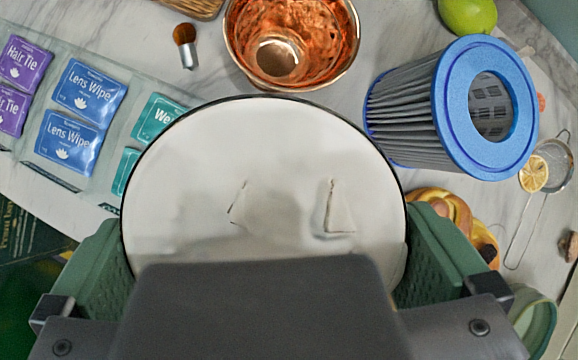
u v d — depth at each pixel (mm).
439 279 84
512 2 294
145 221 97
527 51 294
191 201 95
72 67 282
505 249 390
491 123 262
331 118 91
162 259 101
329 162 94
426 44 344
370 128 331
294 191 96
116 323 60
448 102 209
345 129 92
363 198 97
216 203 94
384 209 100
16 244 703
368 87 339
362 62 335
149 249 100
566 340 363
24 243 738
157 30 301
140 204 96
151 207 96
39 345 51
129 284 103
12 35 263
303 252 101
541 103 353
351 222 99
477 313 59
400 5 335
